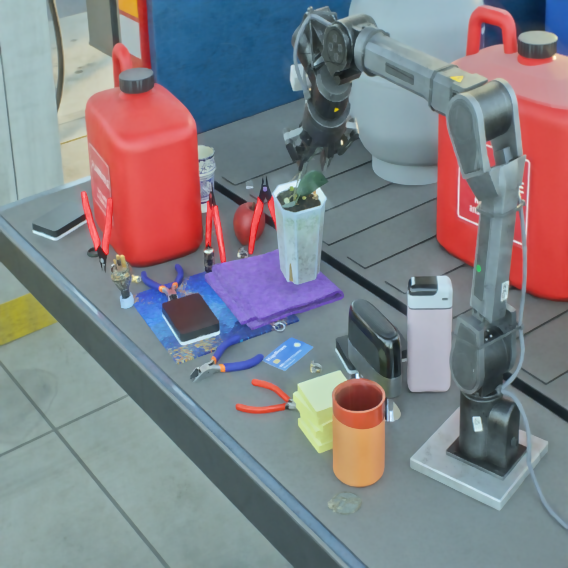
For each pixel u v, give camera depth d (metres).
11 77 4.020
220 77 2.833
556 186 1.969
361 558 1.519
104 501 3.198
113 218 2.253
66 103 5.938
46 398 3.647
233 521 3.097
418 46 2.341
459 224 2.166
